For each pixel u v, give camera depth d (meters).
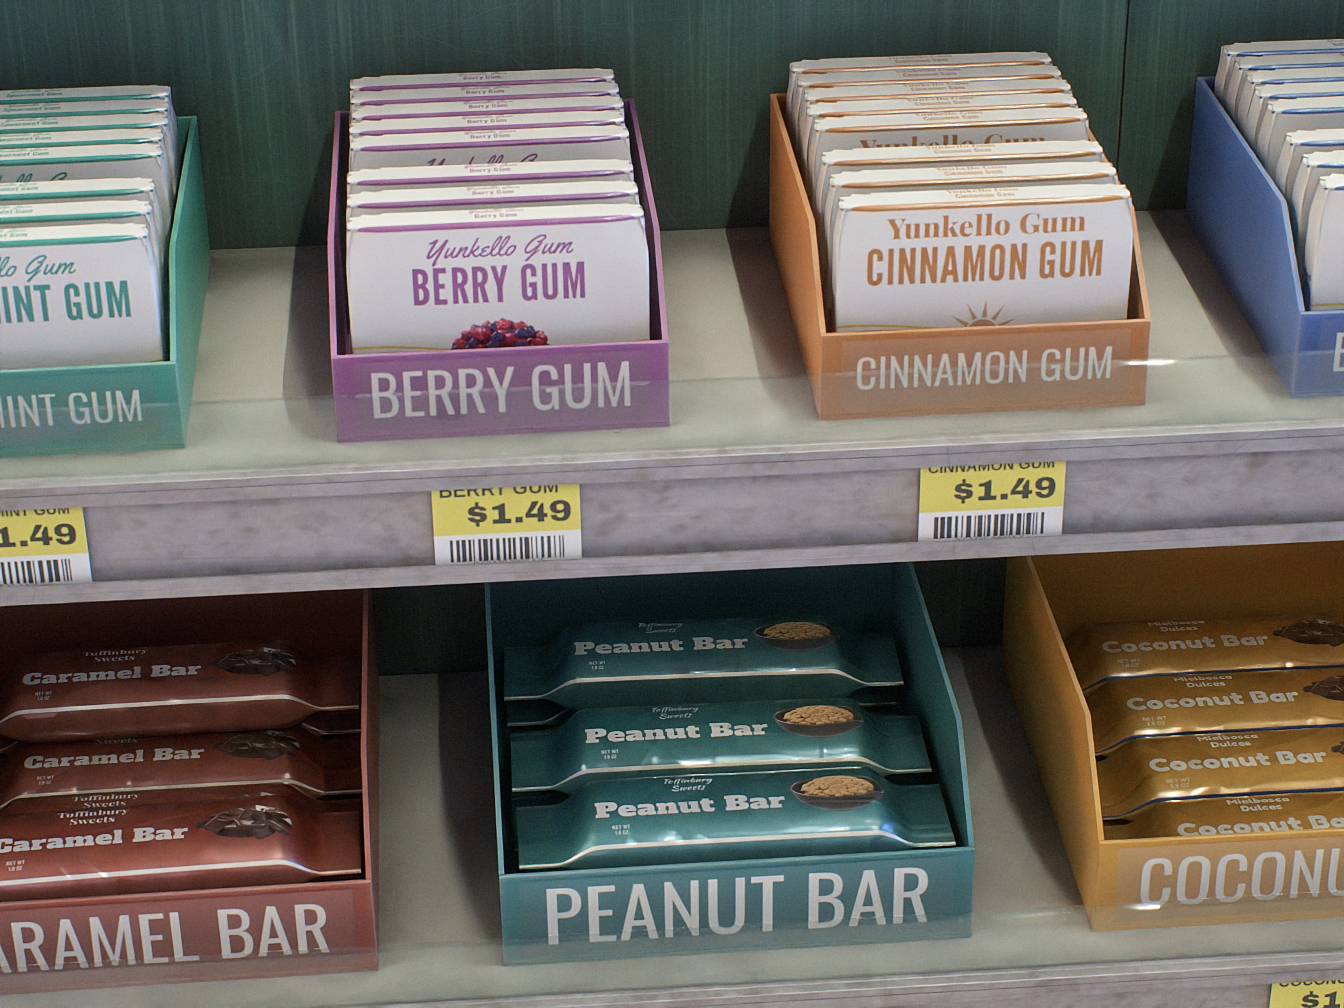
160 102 0.875
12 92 0.885
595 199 0.807
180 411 0.803
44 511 0.791
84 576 0.803
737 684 0.946
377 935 0.877
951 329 0.808
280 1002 0.856
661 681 0.944
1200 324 0.872
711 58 0.914
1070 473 0.812
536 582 0.988
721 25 0.909
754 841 0.863
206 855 0.854
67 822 0.867
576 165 0.826
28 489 0.785
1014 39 0.919
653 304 0.837
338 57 0.904
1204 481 0.817
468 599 1.006
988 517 0.815
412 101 0.875
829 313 0.830
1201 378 0.839
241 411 0.829
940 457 0.802
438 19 0.901
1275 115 0.858
